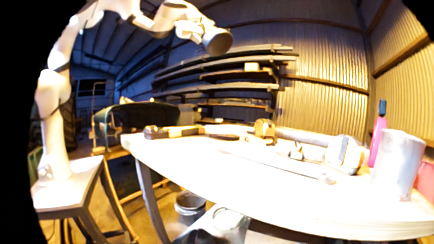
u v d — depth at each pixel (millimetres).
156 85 3687
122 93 6440
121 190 937
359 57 1554
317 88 2171
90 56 3032
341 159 205
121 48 3805
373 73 1393
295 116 2493
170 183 1551
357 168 185
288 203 118
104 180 406
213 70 2688
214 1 2363
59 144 118
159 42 3835
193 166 175
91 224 148
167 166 189
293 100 2440
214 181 151
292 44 2128
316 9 1544
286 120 2595
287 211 120
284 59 1761
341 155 206
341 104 2031
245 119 2961
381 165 133
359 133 1974
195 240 467
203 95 3290
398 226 61
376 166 148
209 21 337
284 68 2355
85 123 5689
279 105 2574
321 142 464
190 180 170
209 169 173
